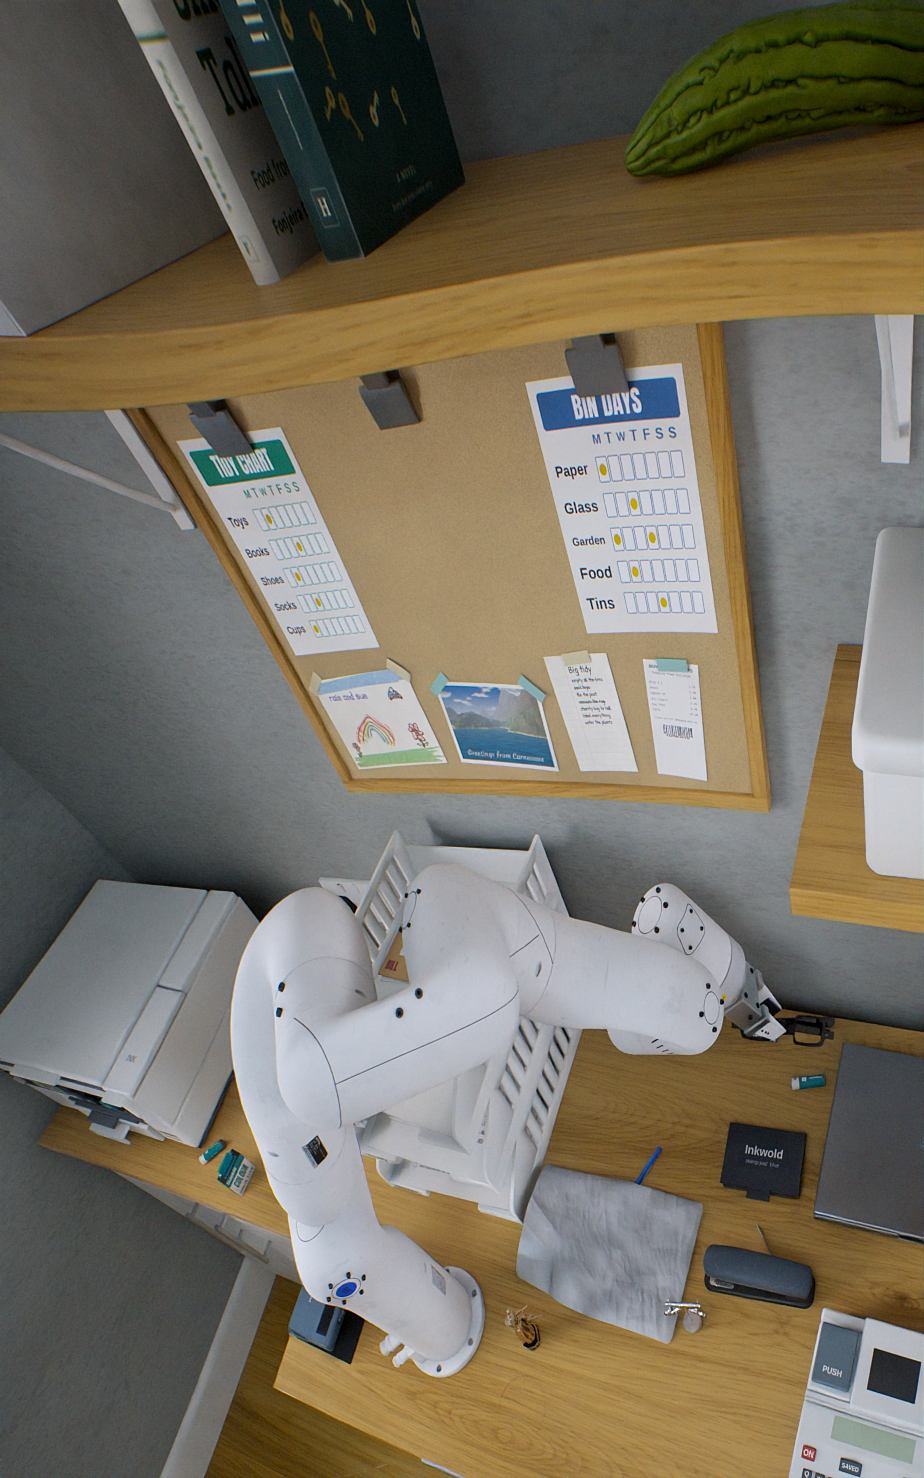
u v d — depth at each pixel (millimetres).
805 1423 804
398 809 998
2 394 369
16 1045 1047
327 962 504
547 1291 958
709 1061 1085
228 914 1135
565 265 274
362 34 326
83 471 597
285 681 848
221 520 672
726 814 878
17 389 364
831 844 563
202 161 314
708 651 701
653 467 571
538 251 293
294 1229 690
